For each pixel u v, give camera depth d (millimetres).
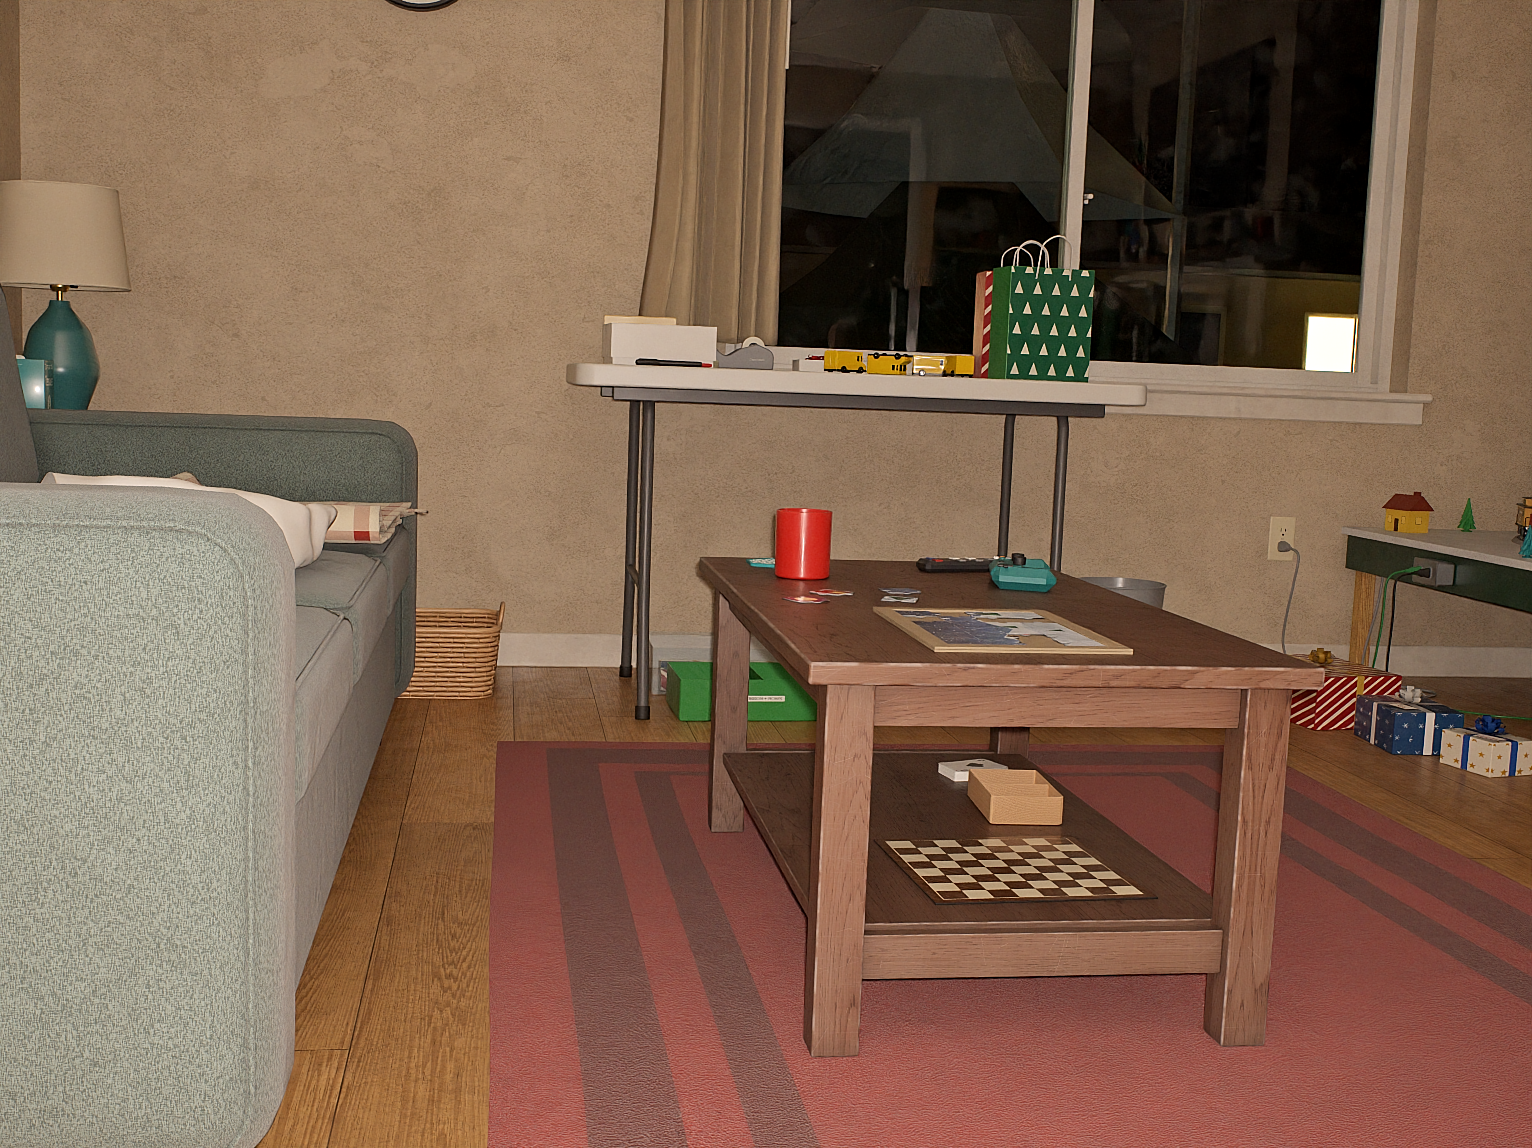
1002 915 1896
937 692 1790
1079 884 2017
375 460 3076
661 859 2530
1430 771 3368
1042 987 2045
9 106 3773
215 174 3937
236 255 3967
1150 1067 1814
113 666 1209
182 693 1222
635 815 2776
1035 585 2395
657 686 3981
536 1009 1915
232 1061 1273
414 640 3198
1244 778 1837
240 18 3902
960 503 4303
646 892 2364
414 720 3493
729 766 2591
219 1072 1267
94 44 3862
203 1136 1271
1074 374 3815
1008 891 1979
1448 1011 2013
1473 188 4399
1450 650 4543
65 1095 1243
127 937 1236
